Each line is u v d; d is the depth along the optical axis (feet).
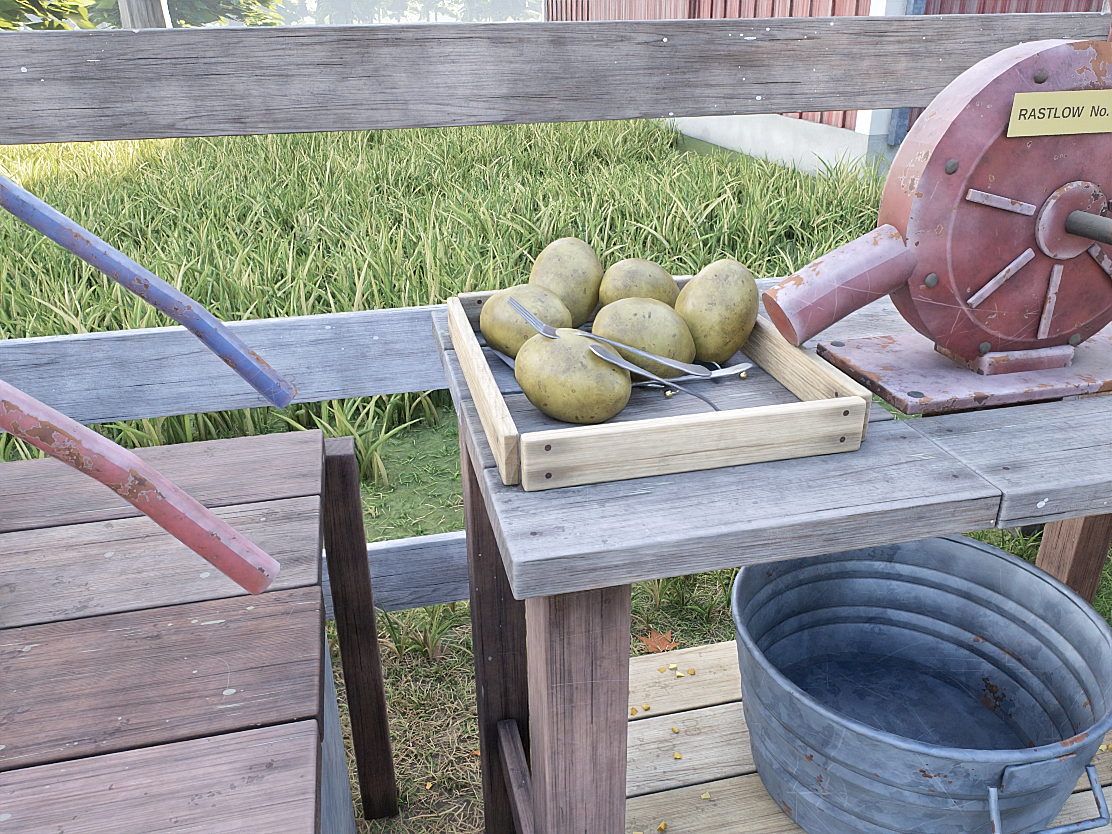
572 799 2.051
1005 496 1.889
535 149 23.282
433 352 4.666
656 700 3.617
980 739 3.363
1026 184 2.154
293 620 2.303
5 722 1.981
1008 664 3.425
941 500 1.862
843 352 2.560
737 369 2.147
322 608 2.388
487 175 18.720
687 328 2.383
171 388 4.429
